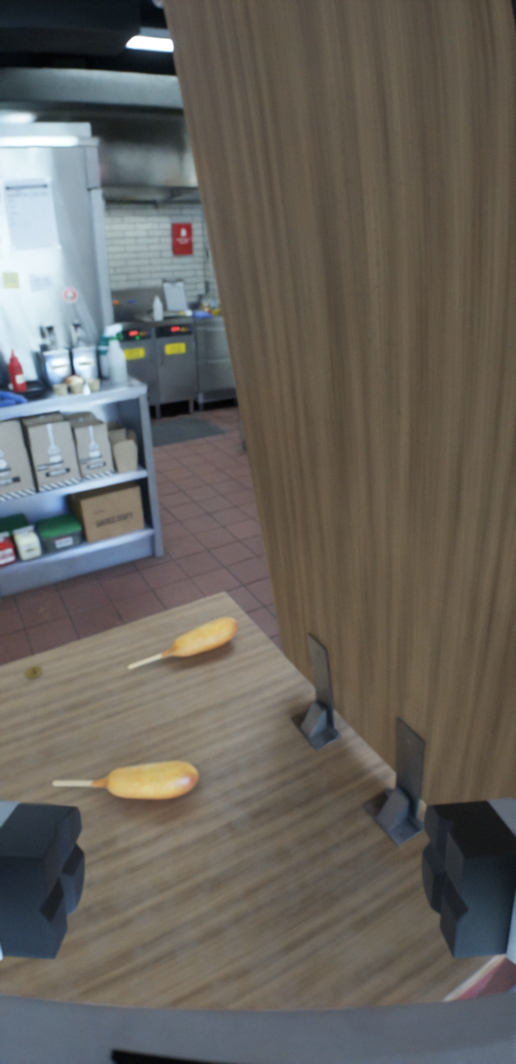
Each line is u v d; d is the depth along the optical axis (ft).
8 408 7.065
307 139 0.999
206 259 17.622
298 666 2.339
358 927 1.552
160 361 15.800
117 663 2.645
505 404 0.876
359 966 1.449
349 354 1.180
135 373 15.577
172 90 11.316
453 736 1.442
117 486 8.706
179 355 16.013
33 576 8.437
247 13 0.961
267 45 0.963
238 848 1.802
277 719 2.315
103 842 1.821
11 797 1.975
